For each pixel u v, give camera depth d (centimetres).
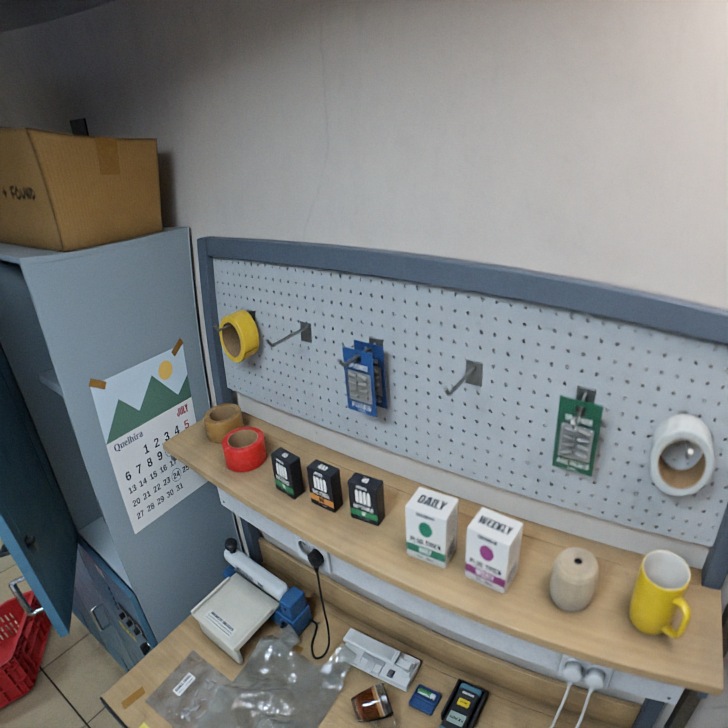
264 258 89.9
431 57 68.0
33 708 151.2
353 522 82.3
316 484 83.5
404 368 85.1
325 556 101.0
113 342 89.3
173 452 95.3
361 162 79.6
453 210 75.4
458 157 72.0
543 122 64.7
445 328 78.8
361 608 117.5
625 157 61.4
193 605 122.4
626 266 66.5
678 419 62.5
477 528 69.0
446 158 72.9
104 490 90.9
